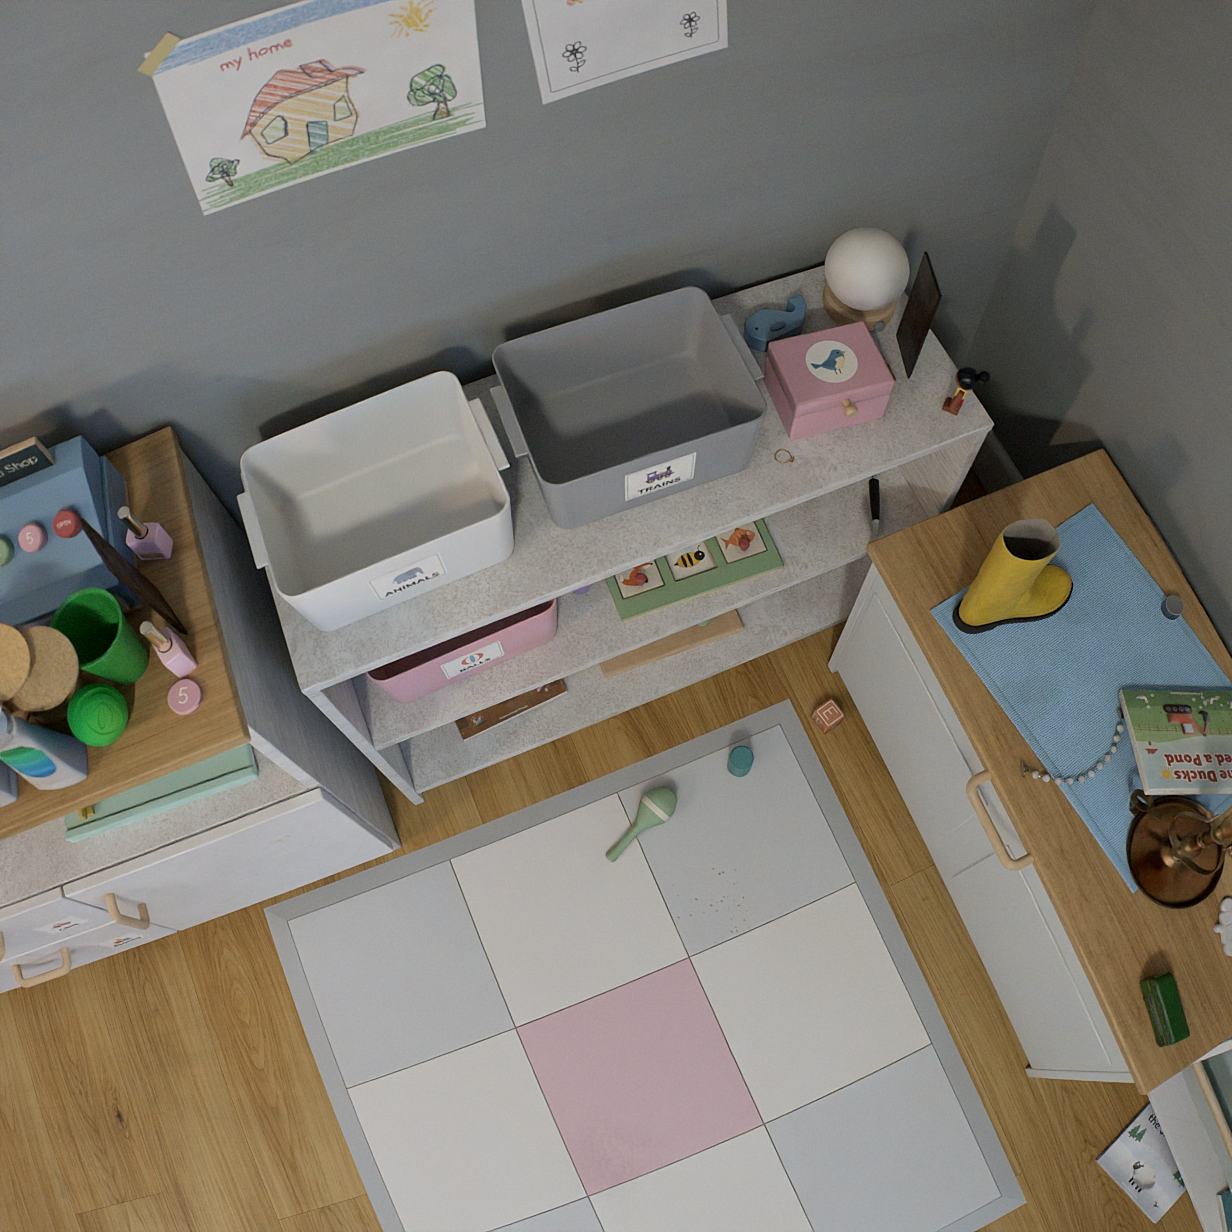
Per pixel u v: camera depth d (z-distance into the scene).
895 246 1.256
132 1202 1.443
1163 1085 1.465
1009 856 1.216
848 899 1.651
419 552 1.101
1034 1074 1.493
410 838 1.708
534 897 1.661
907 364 1.313
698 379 1.316
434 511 1.245
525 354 1.224
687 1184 1.471
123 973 1.607
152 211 0.897
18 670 0.855
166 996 1.593
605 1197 1.464
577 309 1.317
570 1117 1.517
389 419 1.211
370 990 1.598
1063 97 1.270
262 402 1.218
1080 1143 1.475
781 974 1.605
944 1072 1.531
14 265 0.865
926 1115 1.504
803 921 1.639
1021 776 1.250
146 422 1.152
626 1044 1.564
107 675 0.965
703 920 1.643
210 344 1.093
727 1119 1.513
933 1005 1.583
